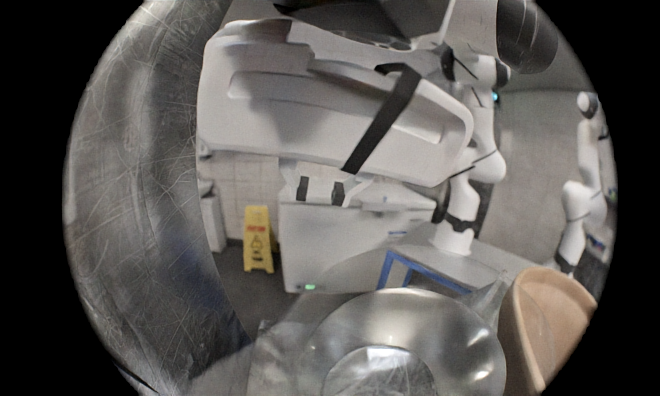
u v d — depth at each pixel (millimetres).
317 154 103
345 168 112
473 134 381
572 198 139
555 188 773
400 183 1707
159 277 61
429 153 107
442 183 1066
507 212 1577
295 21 1010
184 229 101
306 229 999
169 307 62
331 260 1094
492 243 1797
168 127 70
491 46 55
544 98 646
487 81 244
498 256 455
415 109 85
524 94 964
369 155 102
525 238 1214
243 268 1363
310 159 106
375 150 104
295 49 59
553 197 807
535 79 591
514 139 1371
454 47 182
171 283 72
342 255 1092
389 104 73
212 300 128
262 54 57
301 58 62
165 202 78
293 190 133
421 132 98
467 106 371
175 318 64
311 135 94
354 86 76
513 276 324
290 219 966
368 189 1236
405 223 1079
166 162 76
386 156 107
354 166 110
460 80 306
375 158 108
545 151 875
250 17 796
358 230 1046
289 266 1071
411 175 119
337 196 142
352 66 58
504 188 1644
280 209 940
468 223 455
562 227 638
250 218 1338
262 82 70
